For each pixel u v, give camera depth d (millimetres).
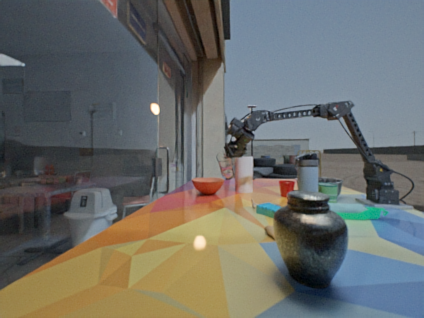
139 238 610
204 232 655
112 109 3573
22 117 3886
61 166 3786
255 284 396
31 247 2476
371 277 423
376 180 966
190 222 750
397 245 569
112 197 3663
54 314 332
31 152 3858
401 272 444
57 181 2508
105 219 2088
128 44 3454
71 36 3237
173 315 322
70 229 1994
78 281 411
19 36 3281
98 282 406
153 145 3583
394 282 410
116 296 366
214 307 338
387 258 499
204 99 3079
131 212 3619
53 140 3810
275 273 431
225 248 544
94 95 3723
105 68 3703
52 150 3810
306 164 792
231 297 361
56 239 2678
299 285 393
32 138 3859
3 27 3067
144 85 3613
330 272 366
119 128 3660
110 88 3688
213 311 330
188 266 459
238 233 645
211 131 3062
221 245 562
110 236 626
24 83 3877
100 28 3020
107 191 2178
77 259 495
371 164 963
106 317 322
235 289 381
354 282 405
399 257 505
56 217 3589
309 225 365
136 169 3615
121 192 3644
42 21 2897
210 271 439
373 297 367
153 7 2582
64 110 3697
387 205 928
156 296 364
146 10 2636
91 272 440
